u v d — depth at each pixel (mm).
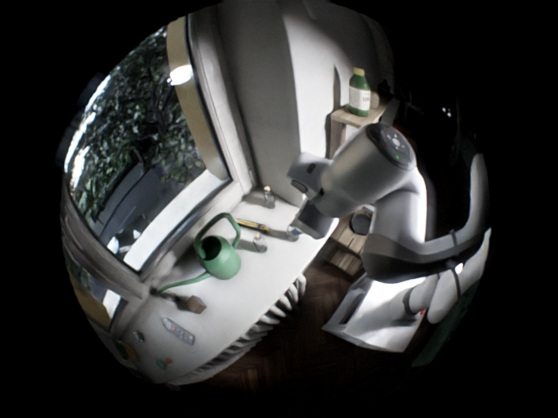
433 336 418
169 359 347
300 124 420
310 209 323
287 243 633
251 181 731
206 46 242
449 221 1286
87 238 202
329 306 1177
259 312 501
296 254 605
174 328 444
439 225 1317
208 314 504
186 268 616
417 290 346
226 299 536
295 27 181
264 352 1007
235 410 441
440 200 1501
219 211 670
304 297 1254
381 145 142
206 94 384
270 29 192
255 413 429
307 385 740
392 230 174
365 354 829
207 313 506
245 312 504
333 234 1021
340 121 469
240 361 957
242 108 507
